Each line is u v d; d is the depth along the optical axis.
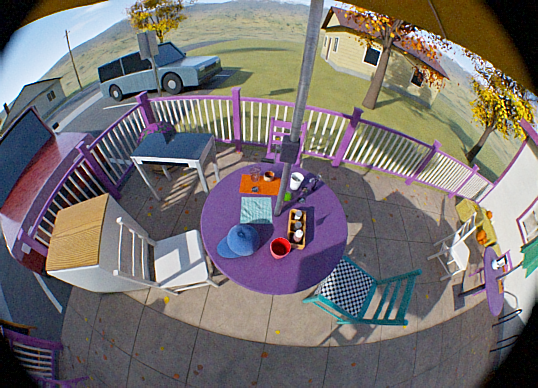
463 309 0.953
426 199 2.232
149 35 1.722
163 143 1.491
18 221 0.555
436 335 0.891
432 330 0.956
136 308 1.181
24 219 0.613
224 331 1.185
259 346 1.118
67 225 0.838
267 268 0.887
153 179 2.204
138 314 1.149
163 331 1.101
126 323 1.057
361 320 0.872
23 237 0.480
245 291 1.429
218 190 1.201
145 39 1.726
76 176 1.345
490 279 0.573
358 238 1.794
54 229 0.783
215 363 0.987
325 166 2.519
